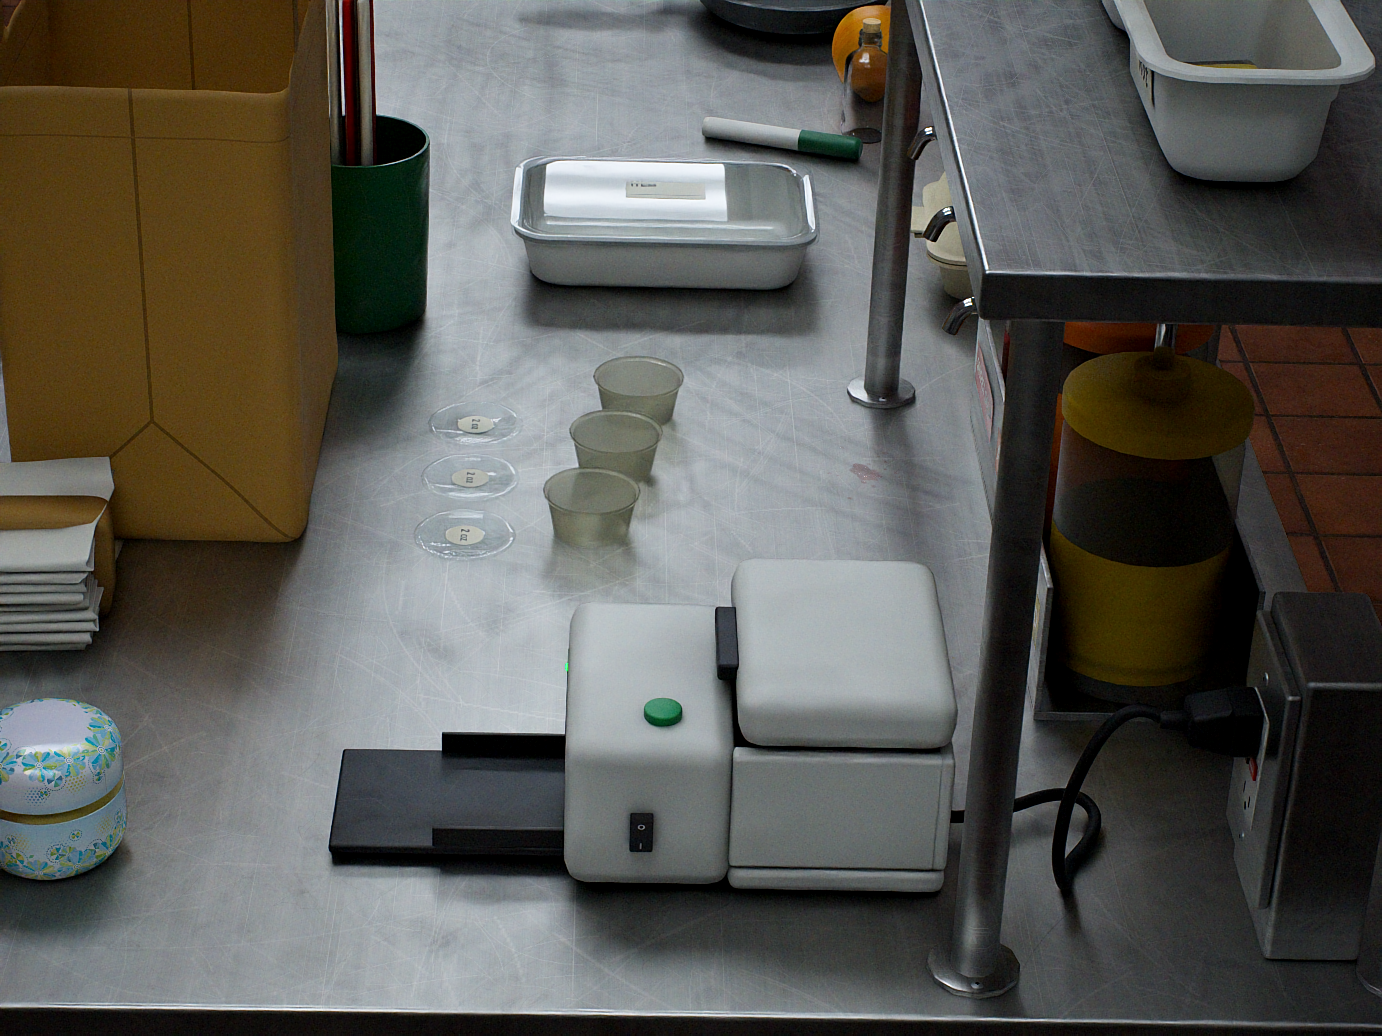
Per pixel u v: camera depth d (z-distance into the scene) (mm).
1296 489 3744
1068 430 1770
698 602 1801
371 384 2039
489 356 2083
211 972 1476
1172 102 1349
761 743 1496
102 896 1527
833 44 2519
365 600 1790
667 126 2466
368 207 2054
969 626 1787
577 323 2134
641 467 1948
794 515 1899
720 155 2415
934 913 1538
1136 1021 1468
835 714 1487
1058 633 1712
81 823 1514
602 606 1611
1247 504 1932
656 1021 1461
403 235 2079
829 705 1486
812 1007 1468
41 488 1774
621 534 1870
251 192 1726
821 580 1585
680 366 2079
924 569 1601
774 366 2084
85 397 1794
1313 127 1350
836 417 2019
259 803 1603
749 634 1537
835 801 1512
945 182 2217
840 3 2727
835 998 1475
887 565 1601
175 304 1764
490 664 1732
